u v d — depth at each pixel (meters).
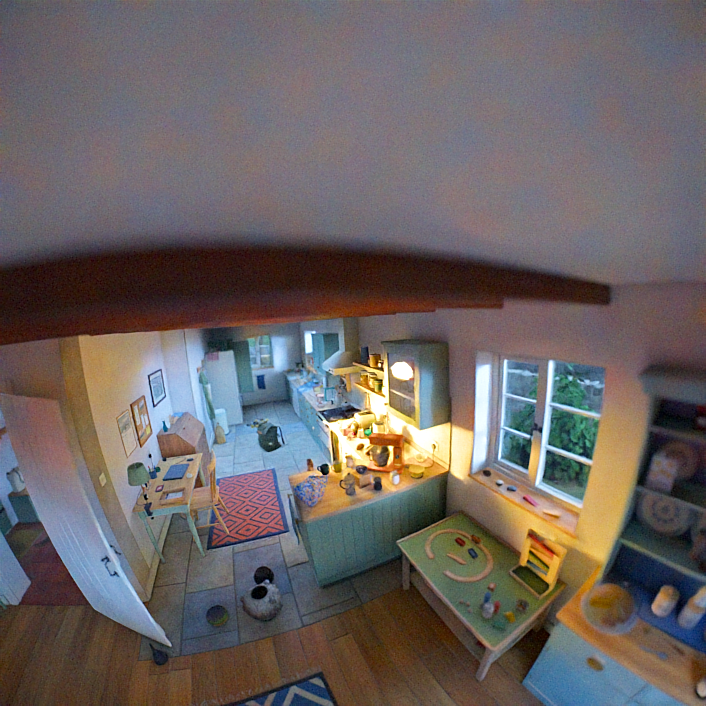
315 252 0.449
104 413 1.745
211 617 1.501
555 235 0.406
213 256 0.376
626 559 0.956
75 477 0.959
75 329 0.707
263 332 7.454
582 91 0.106
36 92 0.054
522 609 1.171
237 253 0.392
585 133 0.145
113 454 1.764
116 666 0.856
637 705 0.404
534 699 0.858
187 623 1.405
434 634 1.469
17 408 0.947
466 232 0.415
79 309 0.292
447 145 0.184
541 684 0.868
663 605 0.647
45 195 0.140
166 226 0.287
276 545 2.426
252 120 0.141
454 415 2.214
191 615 1.487
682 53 0.053
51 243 0.230
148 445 2.558
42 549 1.565
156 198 0.214
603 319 1.122
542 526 1.468
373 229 0.396
